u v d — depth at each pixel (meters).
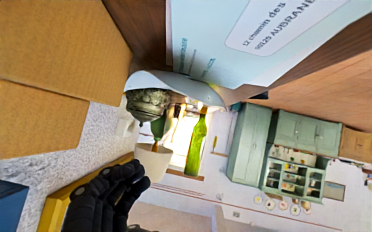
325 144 3.376
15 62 0.072
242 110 3.574
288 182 3.528
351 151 3.398
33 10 0.074
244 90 0.271
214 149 3.775
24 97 0.097
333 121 3.429
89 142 0.452
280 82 0.202
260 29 0.100
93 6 0.114
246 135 3.337
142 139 3.928
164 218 3.219
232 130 3.822
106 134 0.545
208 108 0.601
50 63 0.090
